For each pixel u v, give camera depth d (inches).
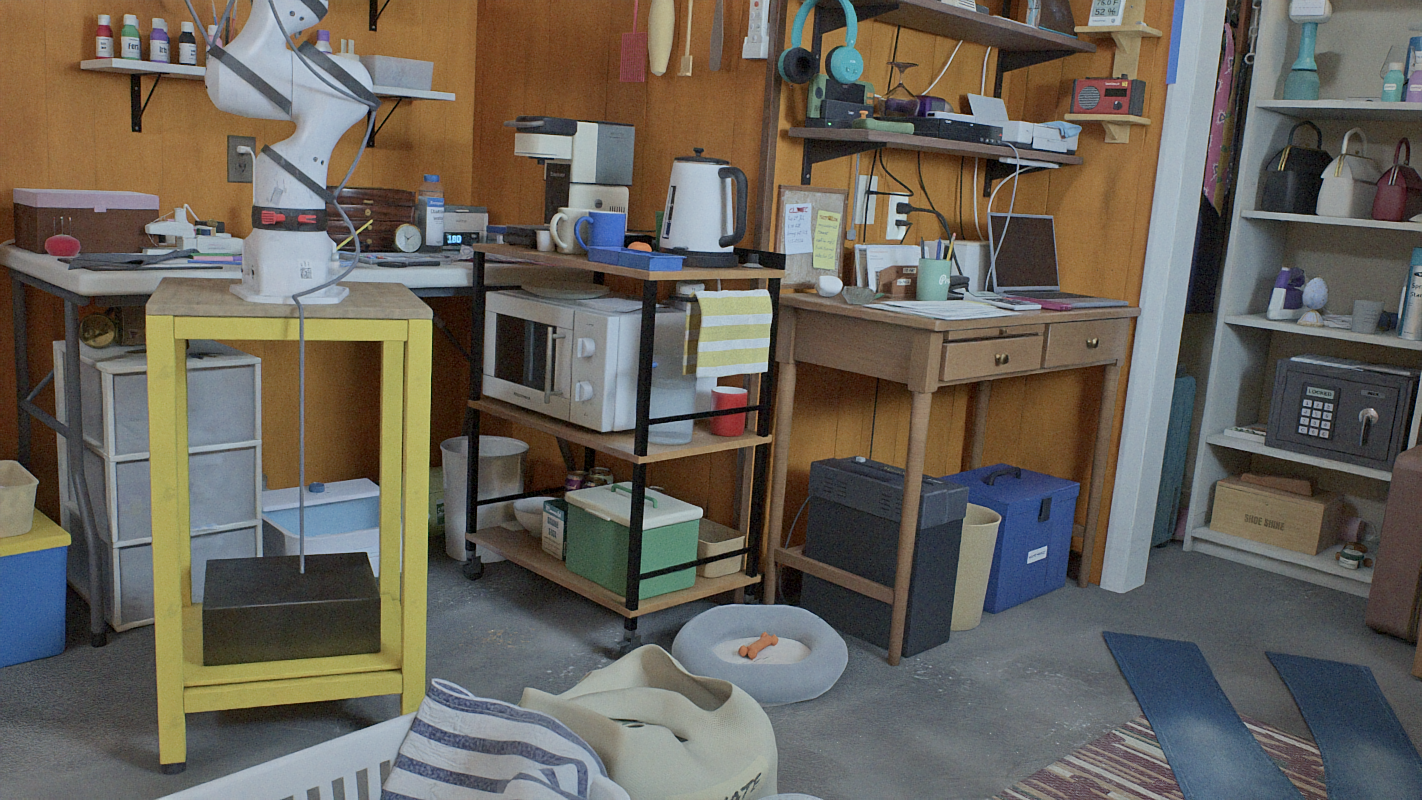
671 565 95.76
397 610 86.70
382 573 88.02
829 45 101.58
